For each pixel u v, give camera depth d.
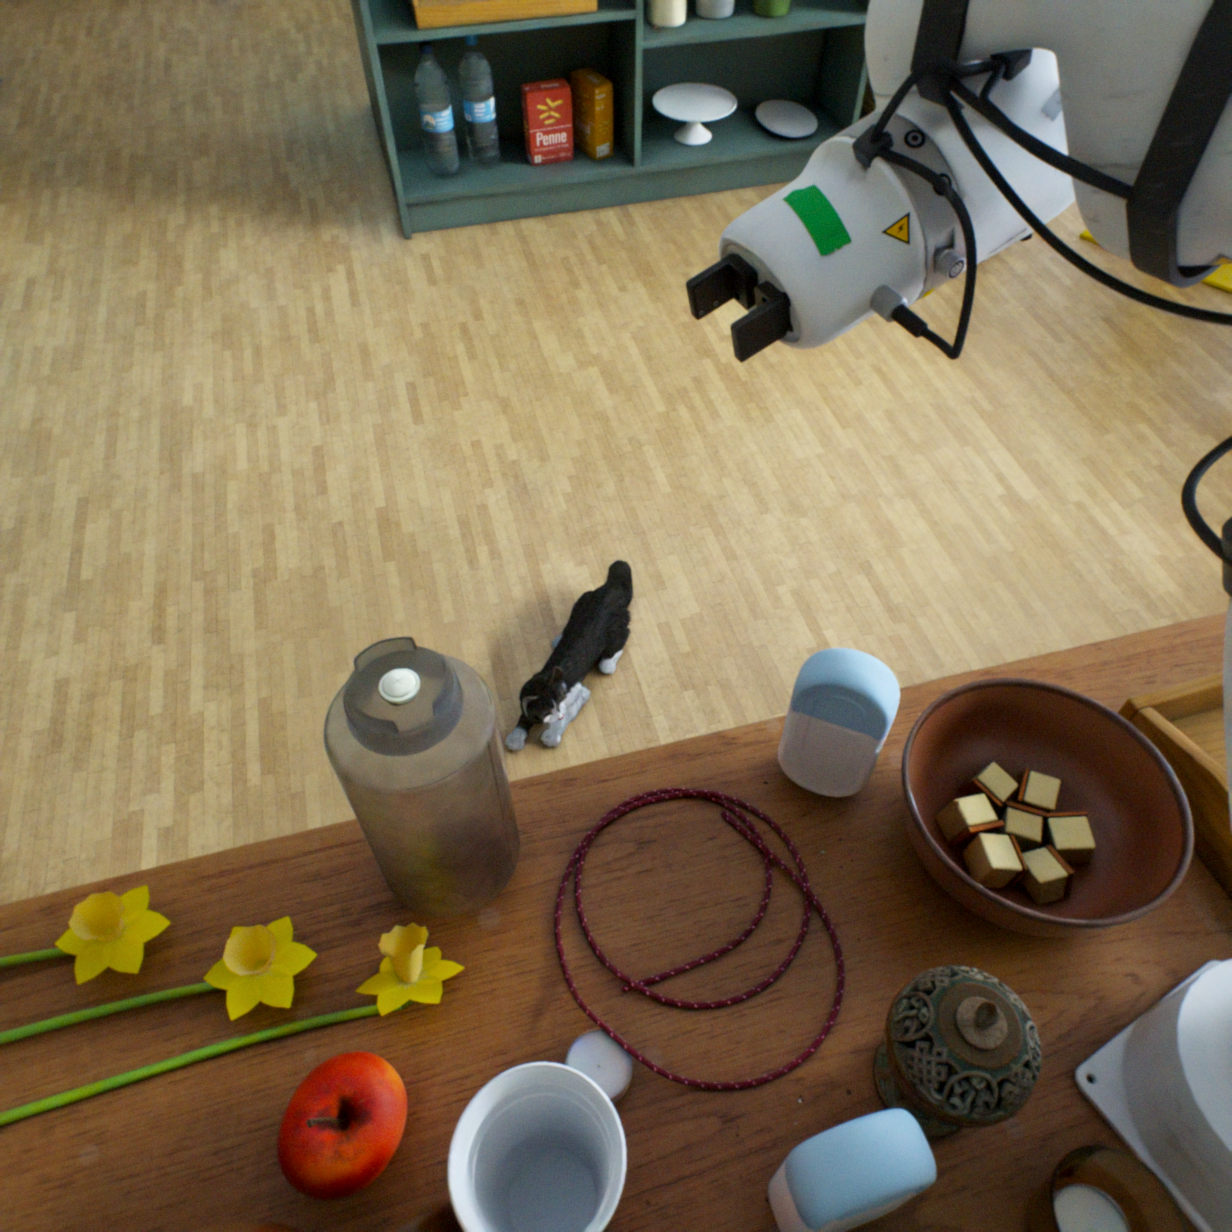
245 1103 0.541
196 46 3.435
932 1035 0.463
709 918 0.608
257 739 1.622
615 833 0.645
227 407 2.178
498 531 1.935
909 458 2.078
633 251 2.607
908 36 0.366
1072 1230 0.484
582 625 1.665
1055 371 2.272
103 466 2.051
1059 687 0.629
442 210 2.631
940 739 0.649
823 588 1.841
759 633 1.770
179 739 1.622
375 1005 0.569
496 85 2.652
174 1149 0.527
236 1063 0.554
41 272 2.518
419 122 2.671
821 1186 0.409
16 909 0.611
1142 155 0.317
